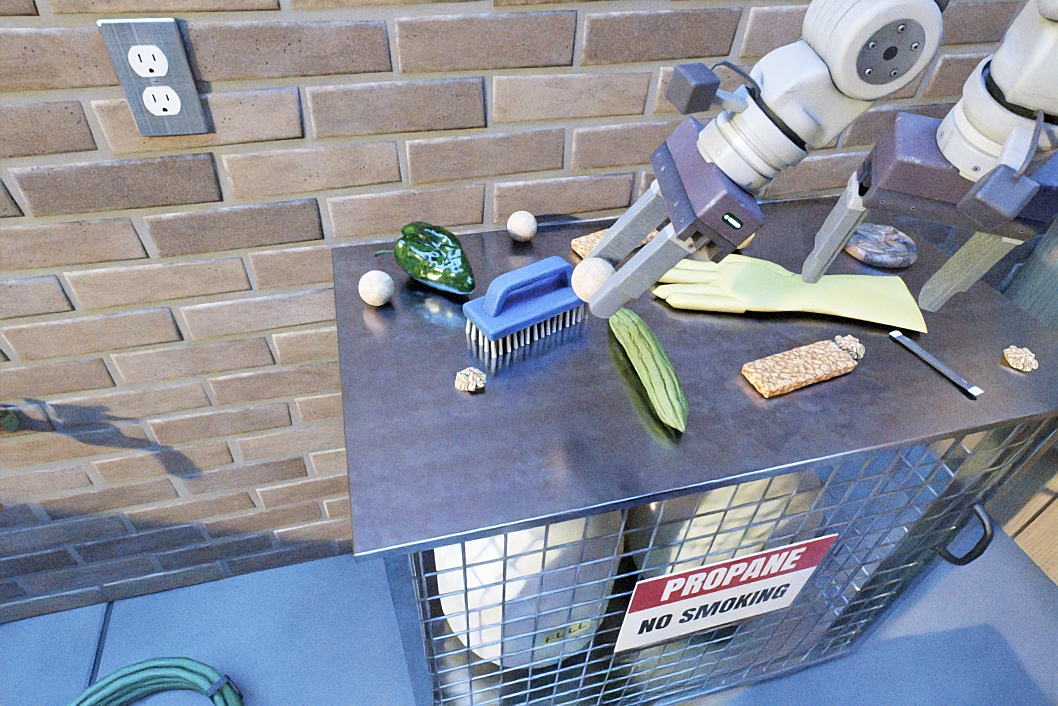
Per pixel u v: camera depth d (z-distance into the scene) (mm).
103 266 758
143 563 1144
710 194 435
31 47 596
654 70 773
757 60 799
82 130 655
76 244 730
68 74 618
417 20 666
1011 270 1232
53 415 882
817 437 596
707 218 440
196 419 949
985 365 683
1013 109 352
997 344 712
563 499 534
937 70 874
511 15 687
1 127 634
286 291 846
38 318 780
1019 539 1308
